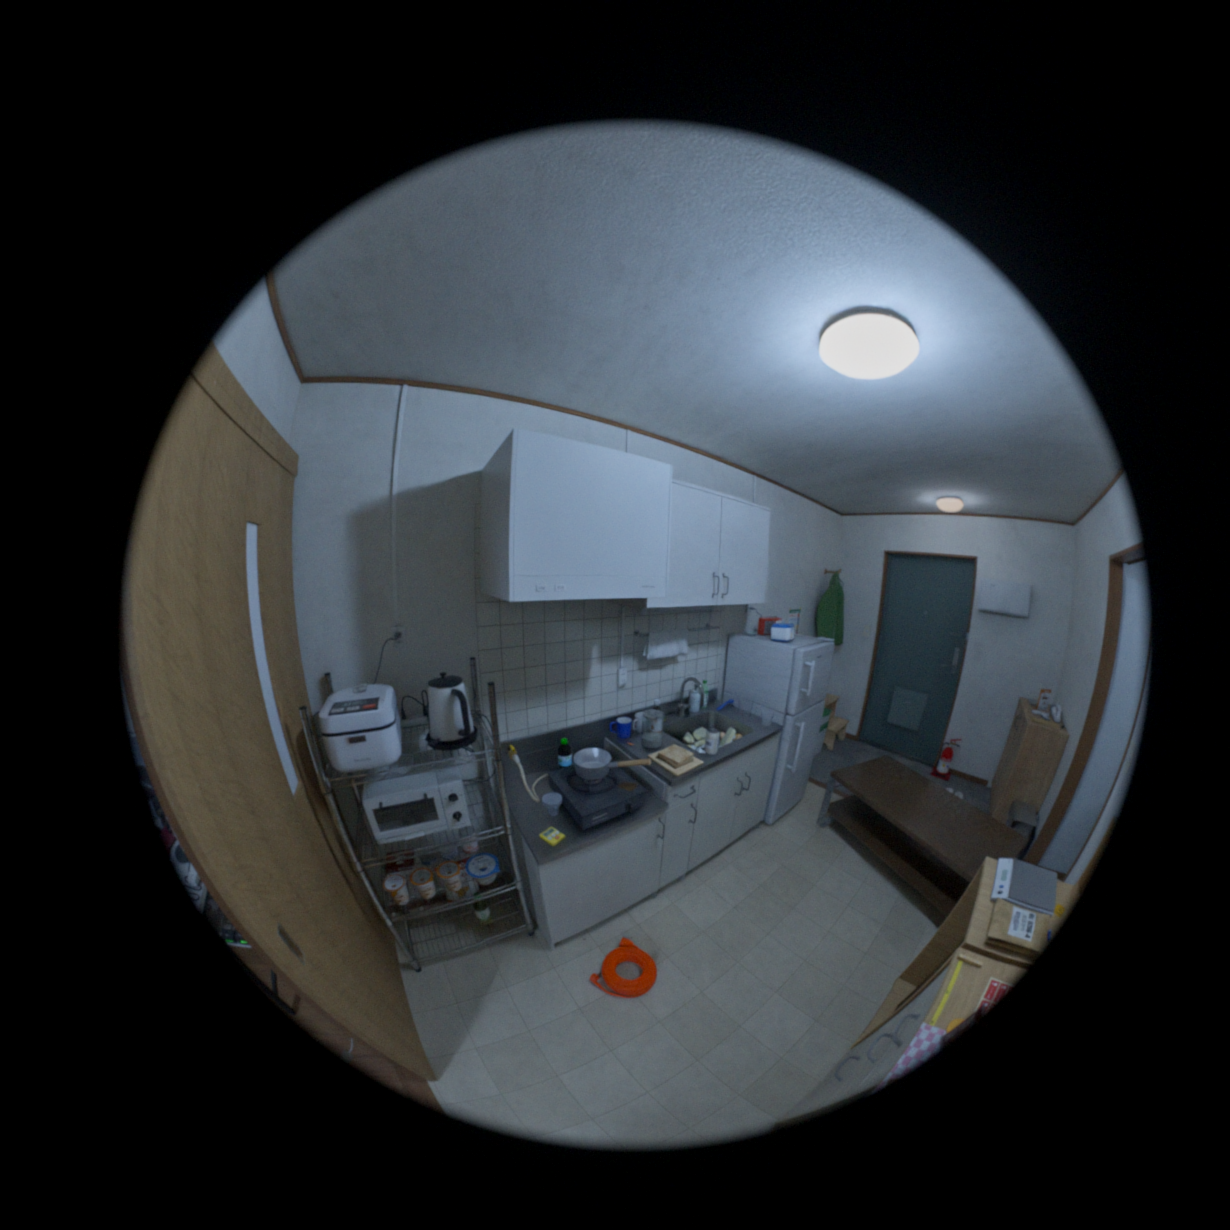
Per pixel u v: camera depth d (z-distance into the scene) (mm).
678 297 651
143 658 155
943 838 1194
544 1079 568
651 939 1267
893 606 2900
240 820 343
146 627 165
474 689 1322
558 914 1133
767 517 1800
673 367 1004
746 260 489
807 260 445
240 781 387
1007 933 344
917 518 2514
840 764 2764
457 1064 542
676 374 1049
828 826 1986
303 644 917
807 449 1625
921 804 1492
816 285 519
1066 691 1332
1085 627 1110
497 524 999
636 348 899
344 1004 349
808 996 885
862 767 1959
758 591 1850
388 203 208
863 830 1706
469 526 1219
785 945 1173
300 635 906
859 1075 290
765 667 1993
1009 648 1939
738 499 1628
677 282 594
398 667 1144
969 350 514
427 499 1105
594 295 649
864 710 3121
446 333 731
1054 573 1544
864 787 1740
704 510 1499
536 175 256
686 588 1511
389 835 879
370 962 652
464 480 1170
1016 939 307
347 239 253
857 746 3069
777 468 2020
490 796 1293
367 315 545
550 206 347
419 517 1101
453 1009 789
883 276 411
